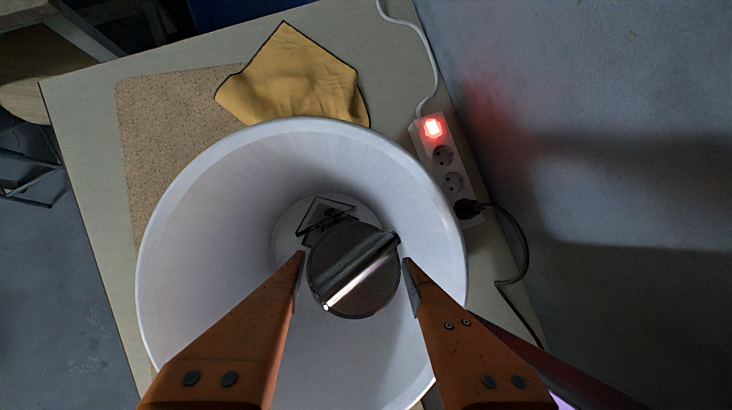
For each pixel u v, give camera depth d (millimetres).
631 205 277
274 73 501
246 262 394
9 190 1102
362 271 139
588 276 363
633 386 355
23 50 760
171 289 243
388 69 526
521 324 507
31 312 1128
